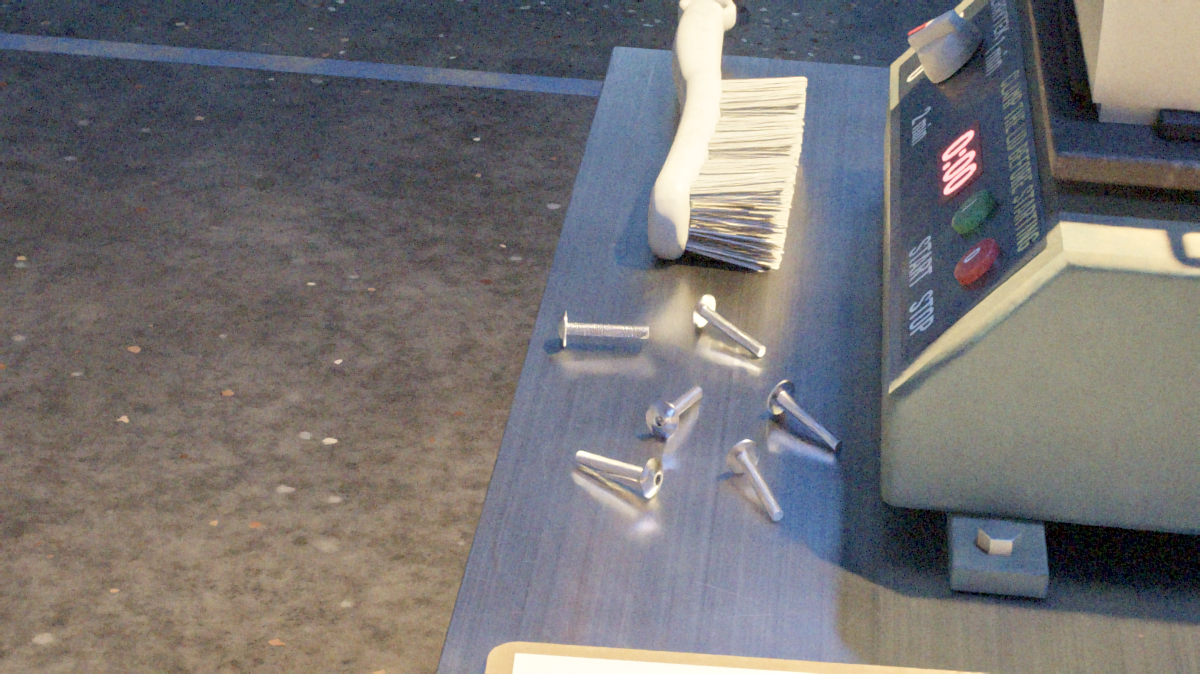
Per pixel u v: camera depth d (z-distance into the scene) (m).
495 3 3.934
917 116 1.245
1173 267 0.976
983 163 1.122
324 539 2.516
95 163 3.320
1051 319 0.988
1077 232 0.998
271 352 2.867
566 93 3.607
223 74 3.621
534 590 0.991
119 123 3.444
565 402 1.129
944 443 1.015
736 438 1.106
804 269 1.262
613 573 1.004
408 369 2.844
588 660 0.942
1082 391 0.999
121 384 2.785
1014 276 1.002
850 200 1.341
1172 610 0.997
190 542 2.501
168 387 2.783
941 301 1.042
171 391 2.775
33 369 2.808
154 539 2.503
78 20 3.792
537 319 1.202
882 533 1.040
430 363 2.859
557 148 3.429
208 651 2.334
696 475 1.076
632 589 0.994
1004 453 1.014
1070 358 0.994
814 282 1.250
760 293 1.236
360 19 3.846
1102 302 0.983
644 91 1.468
